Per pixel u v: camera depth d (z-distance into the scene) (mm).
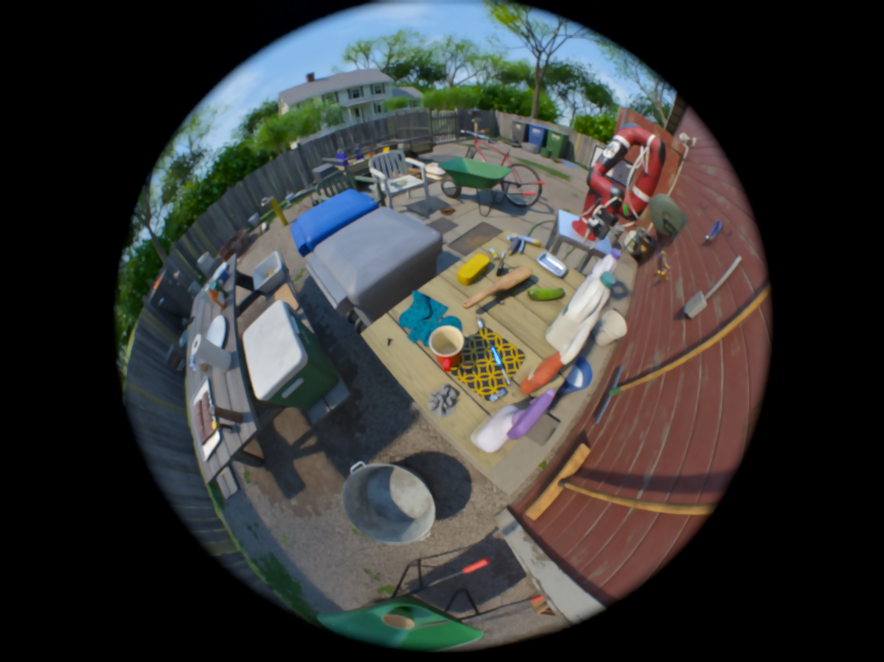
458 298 737
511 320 686
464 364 611
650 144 291
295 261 2140
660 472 259
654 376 599
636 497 274
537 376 459
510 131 5445
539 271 801
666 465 255
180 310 1237
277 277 1284
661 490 200
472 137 5702
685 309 537
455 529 856
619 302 1670
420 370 609
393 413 1277
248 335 709
